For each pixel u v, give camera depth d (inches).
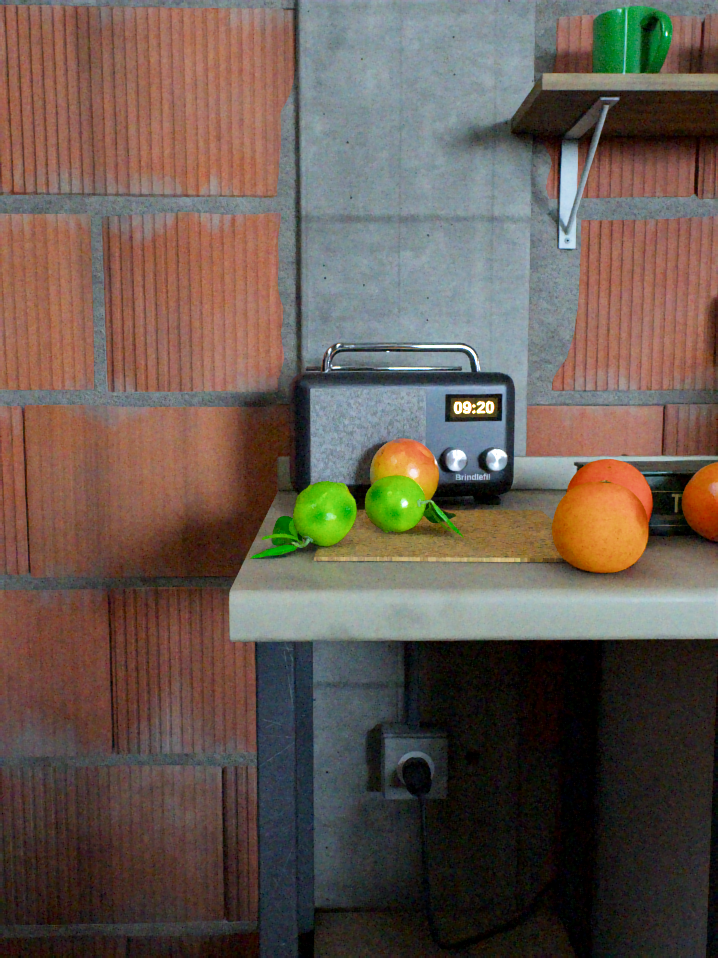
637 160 47.50
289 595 26.01
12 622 49.46
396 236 46.83
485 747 50.00
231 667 50.03
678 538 34.10
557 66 46.90
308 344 47.34
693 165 47.77
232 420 48.55
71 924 51.56
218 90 46.63
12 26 46.05
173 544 49.18
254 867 51.36
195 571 49.37
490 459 41.06
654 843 40.03
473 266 47.09
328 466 40.60
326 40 45.69
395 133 46.26
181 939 51.76
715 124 44.94
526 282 47.27
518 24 45.81
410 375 41.09
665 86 39.44
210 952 51.88
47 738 50.26
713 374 48.89
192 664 49.96
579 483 31.96
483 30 45.80
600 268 48.15
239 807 50.93
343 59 45.81
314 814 50.21
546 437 49.01
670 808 38.08
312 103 46.01
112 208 47.13
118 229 47.33
